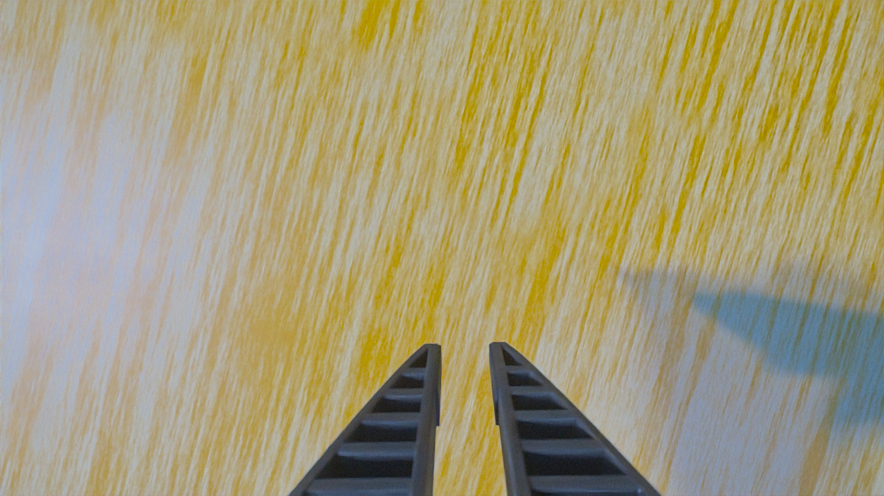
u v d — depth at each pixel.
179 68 0.320
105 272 0.325
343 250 0.332
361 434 0.121
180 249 0.327
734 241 0.344
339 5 0.322
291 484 0.339
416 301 0.336
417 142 0.330
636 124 0.336
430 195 0.332
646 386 0.347
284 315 0.332
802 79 0.340
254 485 0.338
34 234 0.322
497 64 0.329
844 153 0.344
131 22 0.317
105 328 0.327
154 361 0.330
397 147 0.330
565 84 0.332
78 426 0.330
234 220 0.327
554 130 0.334
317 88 0.325
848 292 0.350
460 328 0.339
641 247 0.341
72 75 0.317
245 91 0.323
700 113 0.338
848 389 0.354
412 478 0.100
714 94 0.337
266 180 0.327
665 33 0.334
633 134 0.336
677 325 0.346
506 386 0.134
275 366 0.334
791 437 0.354
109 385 0.330
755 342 0.349
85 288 0.325
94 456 0.332
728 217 0.343
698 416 0.350
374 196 0.331
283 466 0.338
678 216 0.341
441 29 0.326
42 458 0.330
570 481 0.098
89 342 0.327
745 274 0.346
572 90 0.333
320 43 0.323
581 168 0.336
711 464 0.353
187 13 0.318
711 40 0.335
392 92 0.327
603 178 0.337
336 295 0.333
